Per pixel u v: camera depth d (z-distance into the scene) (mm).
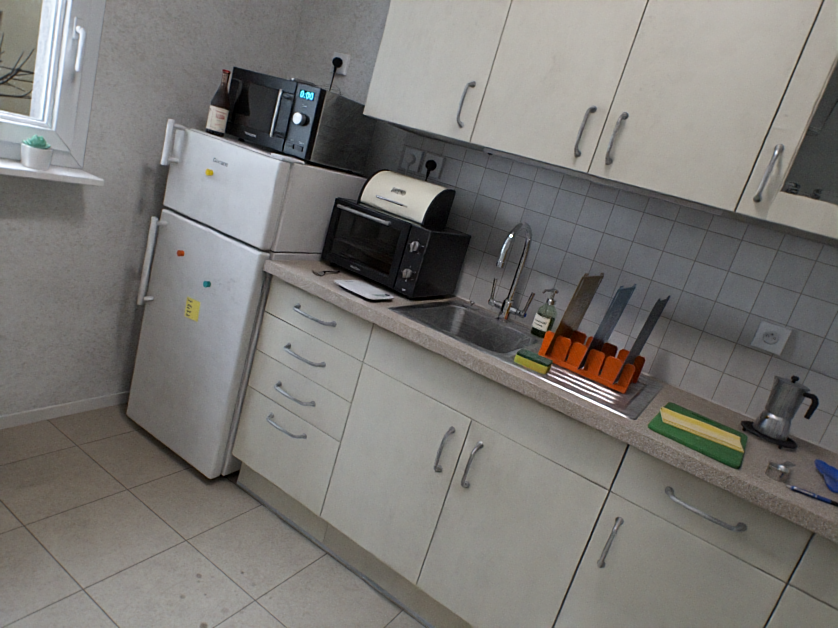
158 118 2201
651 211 1865
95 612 1523
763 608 1267
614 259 1934
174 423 2210
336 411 1859
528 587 1553
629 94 1583
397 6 1942
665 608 1373
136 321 2449
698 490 1319
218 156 1988
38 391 2204
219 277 2025
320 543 2018
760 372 1737
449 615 1765
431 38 1884
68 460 2071
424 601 1809
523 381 1479
